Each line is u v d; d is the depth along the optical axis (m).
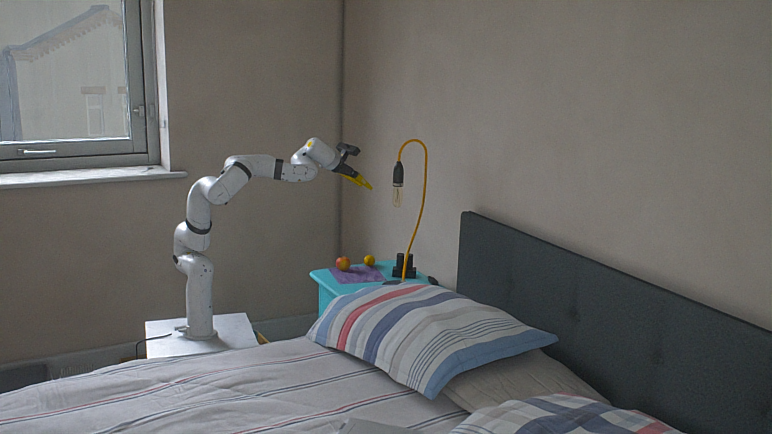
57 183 3.203
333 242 3.956
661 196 2.036
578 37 2.260
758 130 1.762
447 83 2.916
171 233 3.528
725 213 1.863
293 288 3.907
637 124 2.087
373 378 2.255
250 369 2.244
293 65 3.619
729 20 1.803
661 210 2.040
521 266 2.471
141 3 3.413
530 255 2.423
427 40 3.016
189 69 3.389
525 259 2.448
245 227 3.699
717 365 1.822
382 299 2.465
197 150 3.494
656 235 2.064
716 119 1.861
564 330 2.313
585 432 1.718
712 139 1.876
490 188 2.729
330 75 3.724
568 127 2.335
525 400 1.915
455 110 2.884
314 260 3.927
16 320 3.288
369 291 2.550
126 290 3.490
